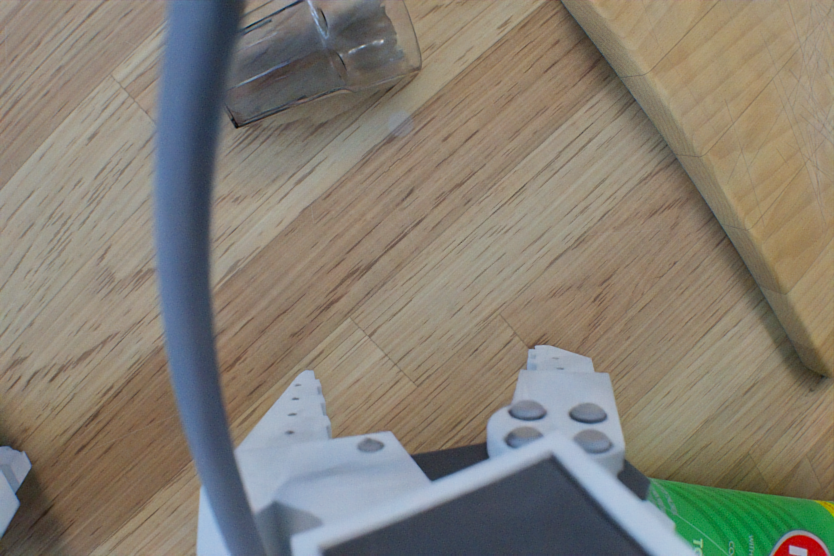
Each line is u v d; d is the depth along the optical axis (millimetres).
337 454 96
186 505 247
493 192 241
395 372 251
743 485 314
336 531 59
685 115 226
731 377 291
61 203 207
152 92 205
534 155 241
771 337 291
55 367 221
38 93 196
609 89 240
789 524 263
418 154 231
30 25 189
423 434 261
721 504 257
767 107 234
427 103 227
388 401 254
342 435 253
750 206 243
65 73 197
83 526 239
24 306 213
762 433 307
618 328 269
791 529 261
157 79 204
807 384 307
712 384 290
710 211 265
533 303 256
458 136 232
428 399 257
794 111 237
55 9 190
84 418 228
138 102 205
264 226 226
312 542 58
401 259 240
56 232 209
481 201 241
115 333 223
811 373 306
